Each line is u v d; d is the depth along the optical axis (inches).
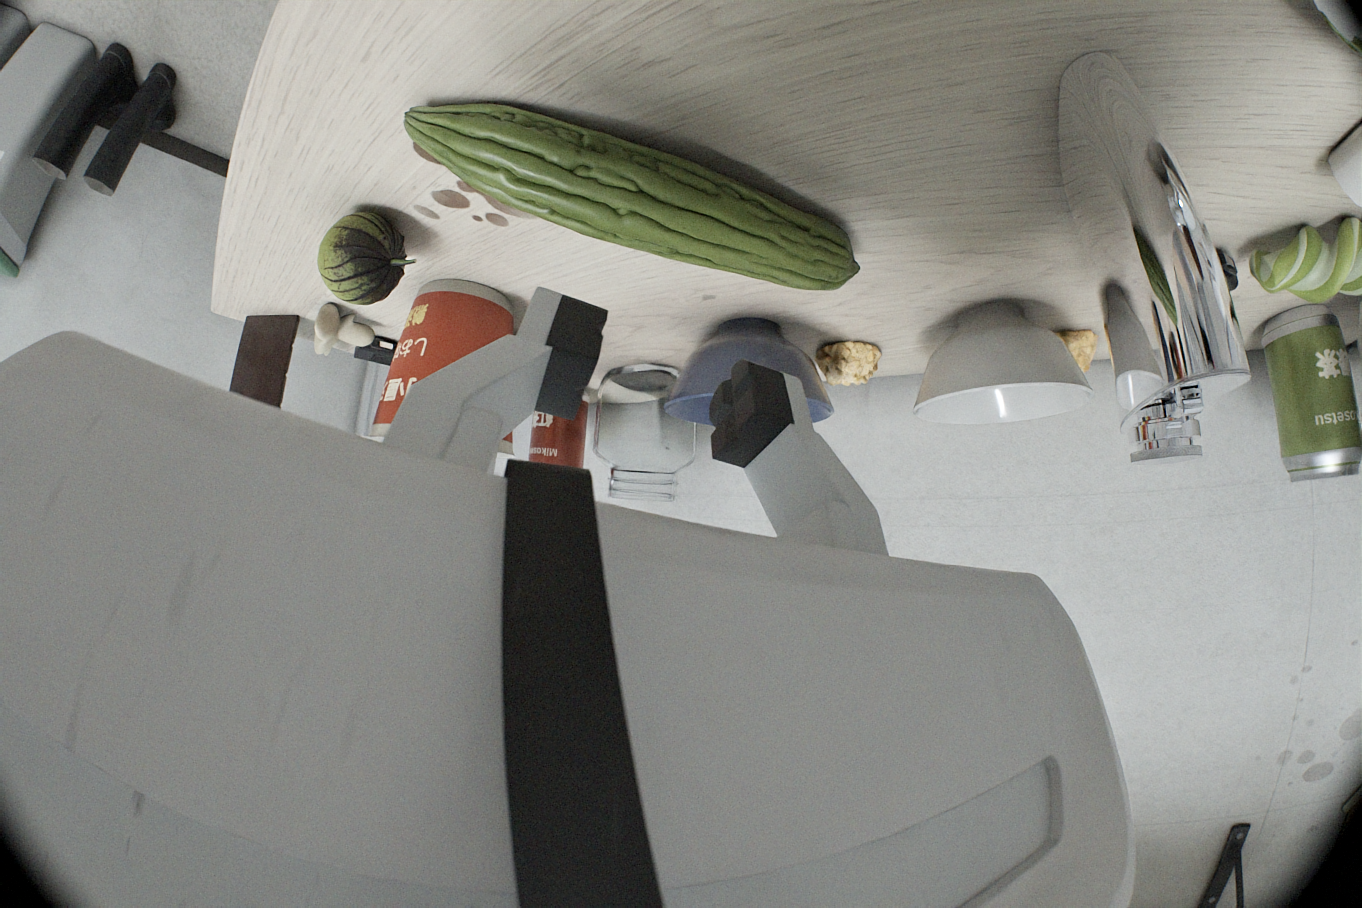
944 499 13.67
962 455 13.59
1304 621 4.62
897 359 13.53
